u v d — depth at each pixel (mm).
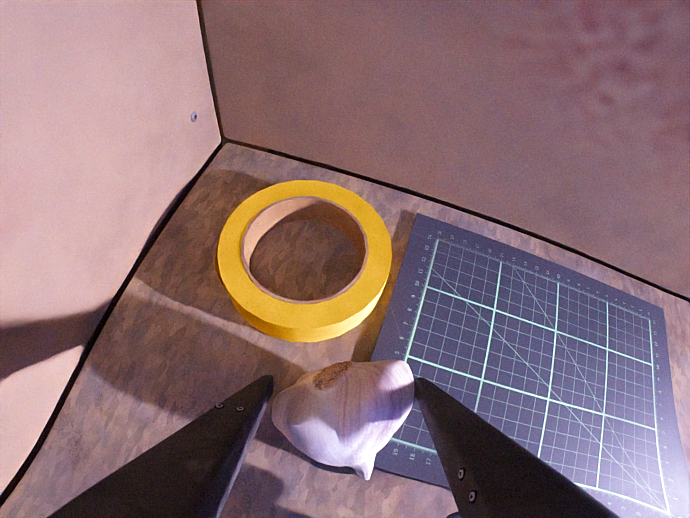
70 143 152
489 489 83
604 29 140
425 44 188
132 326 222
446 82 205
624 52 144
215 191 281
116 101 173
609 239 251
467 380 216
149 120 207
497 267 259
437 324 234
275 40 215
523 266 261
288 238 264
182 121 242
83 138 160
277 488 182
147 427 191
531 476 86
